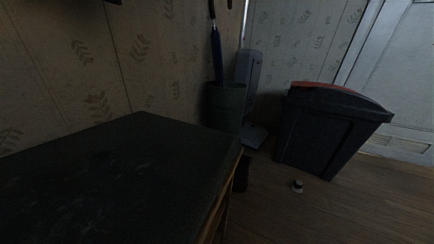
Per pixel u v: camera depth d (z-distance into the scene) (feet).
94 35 0.884
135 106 1.266
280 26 3.011
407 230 1.829
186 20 1.618
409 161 3.121
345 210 2.024
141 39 1.173
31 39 0.670
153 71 1.359
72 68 0.825
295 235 1.685
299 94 2.144
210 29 2.150
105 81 0.999
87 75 0.897
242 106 2.194
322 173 2.529
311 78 3.182
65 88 0.817
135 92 1.234
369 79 2.827
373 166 2.986
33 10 0.657
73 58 0.819
